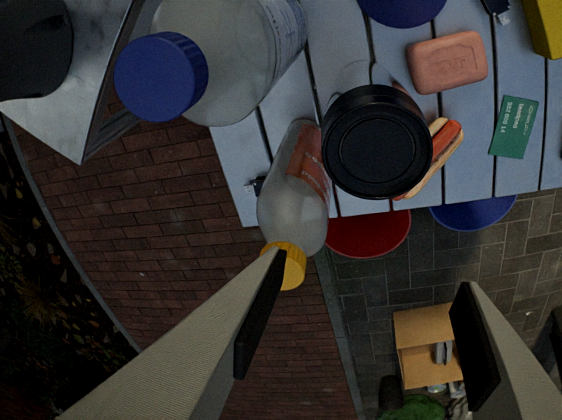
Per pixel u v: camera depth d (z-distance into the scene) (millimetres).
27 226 1583
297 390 2072
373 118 238
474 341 63
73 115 602
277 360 1901
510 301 1574
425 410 1866
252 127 459
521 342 57
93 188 1411
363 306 1624
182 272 1603
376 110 234
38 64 476
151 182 1371
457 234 1393
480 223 1080
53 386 2893
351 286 1564
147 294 1712
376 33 392
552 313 1589
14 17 401
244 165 486
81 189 1420
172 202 1409
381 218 1269
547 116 421
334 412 2221
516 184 472
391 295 1579
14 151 1353
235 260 1535
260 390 2111
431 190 486
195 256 1545
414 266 1486
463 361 65
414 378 1663
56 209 1493
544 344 1766
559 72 389
